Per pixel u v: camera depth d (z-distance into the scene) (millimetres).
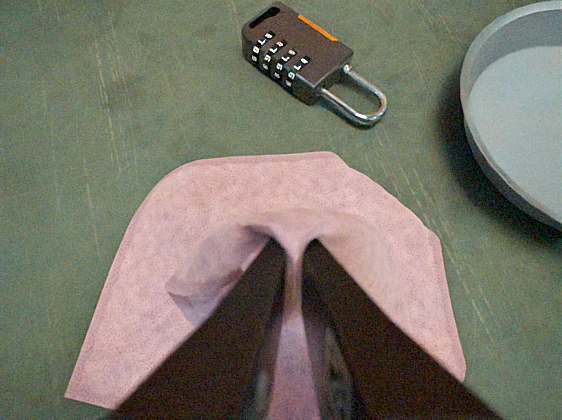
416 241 221
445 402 54
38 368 199
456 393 56
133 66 269
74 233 225
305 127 254
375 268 136
